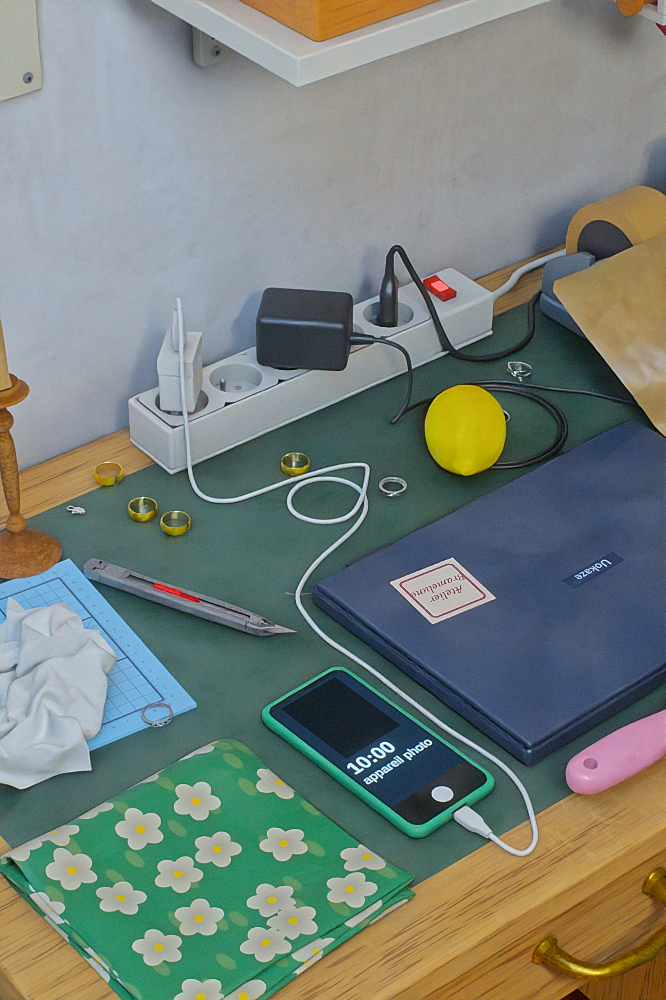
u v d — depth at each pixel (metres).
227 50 1.599
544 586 1.516
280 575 1.560
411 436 1.697
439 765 1.396
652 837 1.366
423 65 1.749
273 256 1.747
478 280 1.881
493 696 1.426
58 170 1.571
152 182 1.631
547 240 1.952
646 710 1.451
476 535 1.561
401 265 1.847
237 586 1.550
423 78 1.756
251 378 1.707
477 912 1.309
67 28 1.516
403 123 1.767
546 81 1.849
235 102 1.644
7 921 1.301
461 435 1.615
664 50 1.926
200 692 1.462
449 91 1.782
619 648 1.465
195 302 1.718
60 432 1.695
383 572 1.527
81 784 1.392
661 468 1.627
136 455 1.675
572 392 1.745
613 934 1.439
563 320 1.812
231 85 1.634
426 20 1.386
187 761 1.389
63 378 1.670
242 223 1.709
